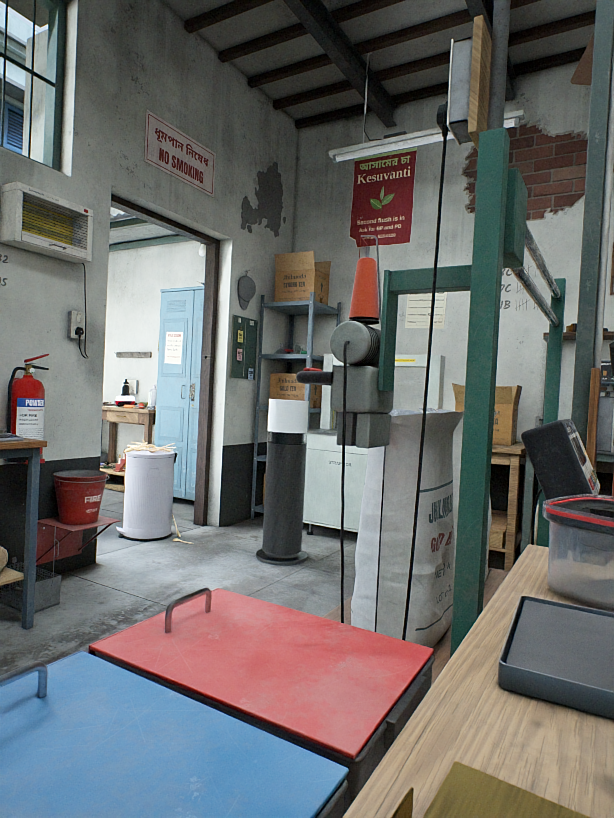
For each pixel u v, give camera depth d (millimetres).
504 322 3697
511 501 3058
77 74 2727
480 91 847
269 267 4283
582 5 3052
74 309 2785
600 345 1306
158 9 3160
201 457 3927
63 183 2693
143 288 5466
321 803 473
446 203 3904
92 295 2875
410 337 4036
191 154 3456
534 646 392
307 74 3837
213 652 735
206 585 2727
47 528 2712
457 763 282
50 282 2661
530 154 3629
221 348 3902
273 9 3206
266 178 4179
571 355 3487
